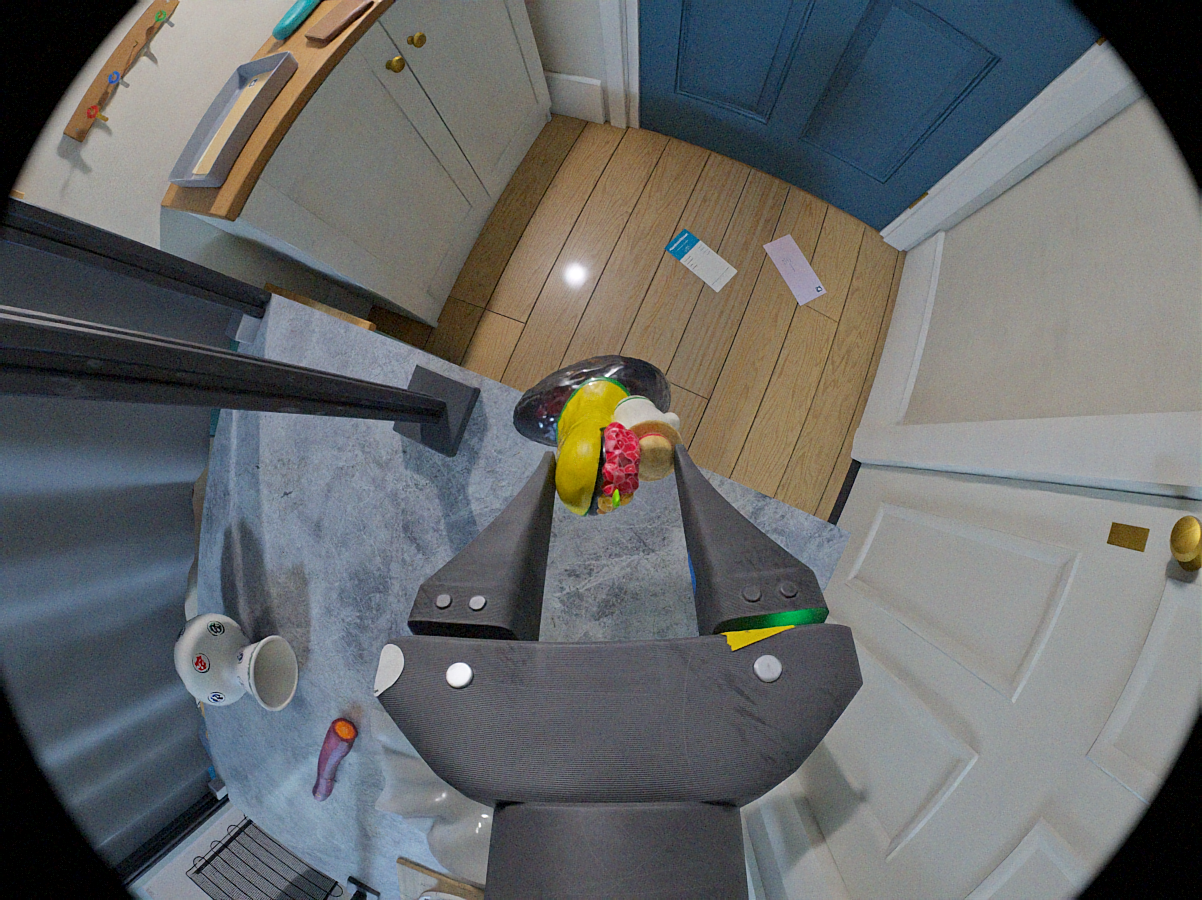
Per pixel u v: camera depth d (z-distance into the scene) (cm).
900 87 55.2
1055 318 44.6
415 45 48.4
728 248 114.0
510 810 5.5
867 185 92.7
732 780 5.5
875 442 99.8
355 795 34.9
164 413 27.8
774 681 6.9
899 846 35.5
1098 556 29.4
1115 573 25.5
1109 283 30.8
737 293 114.2
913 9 34.4
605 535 31.8
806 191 110.6
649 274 115.9
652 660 7.5
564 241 117.3
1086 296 36.5
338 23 34.7
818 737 6.0
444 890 33.7
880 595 79.2
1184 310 15.6
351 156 56.5
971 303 72.8
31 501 12.6
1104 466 29.8
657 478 17.0
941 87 48.0
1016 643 38.8
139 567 26.7
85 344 5.1
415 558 33.0
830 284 112.0
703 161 113.5
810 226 111.8
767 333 114.0
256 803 37.1
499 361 119.5
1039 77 27.5
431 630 9.4
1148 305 22.7
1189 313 14.7
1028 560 42.9
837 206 109.5
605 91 100.1
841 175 94.9
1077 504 36.0
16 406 9.7
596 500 14.6
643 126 112.7
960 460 64.3
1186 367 16.2
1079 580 31.5
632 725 6.5
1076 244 38.1
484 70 72.6
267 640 30.5
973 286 72.7
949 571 61.1
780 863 51.2
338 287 103.5
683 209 114.5
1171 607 14.5
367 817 35.0
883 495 94.7
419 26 47.9
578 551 32.0
